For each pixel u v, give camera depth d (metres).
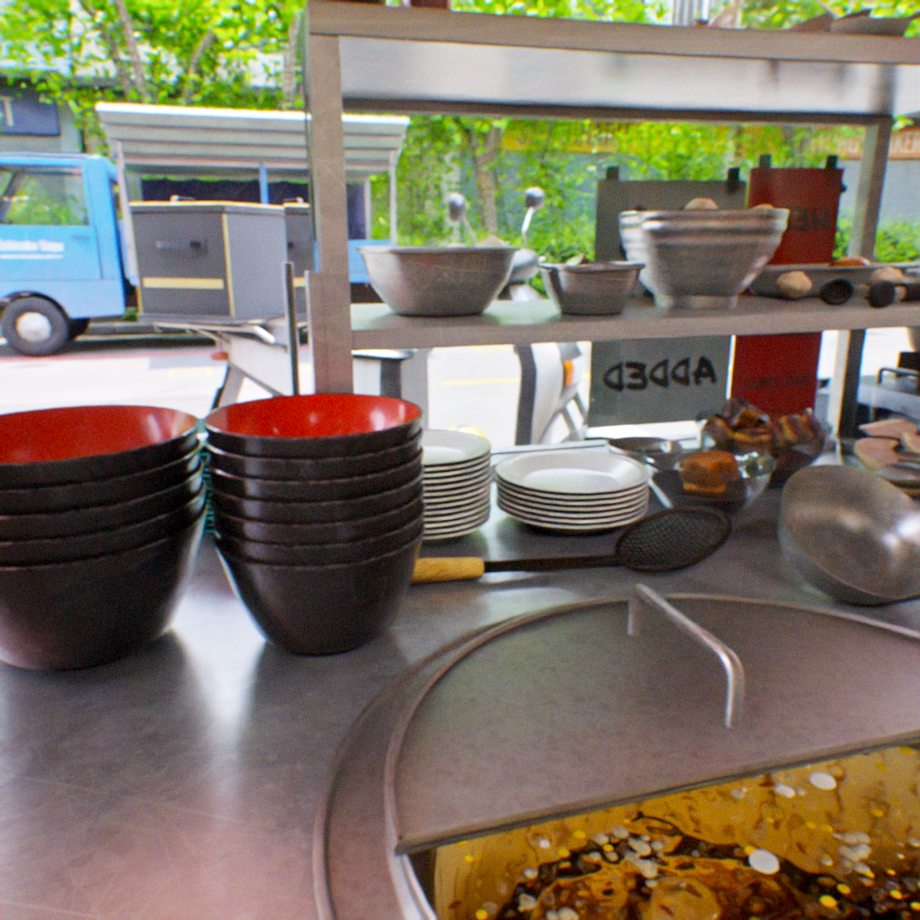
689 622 0.476
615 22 0.632
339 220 0.613
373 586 0.533
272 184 9.590
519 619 0.557
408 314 0.746
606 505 0.784
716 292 0.796
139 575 0.521
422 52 0.633
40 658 0.525
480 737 0.434
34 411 0.614
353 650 0.575
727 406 0.972
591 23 0.627
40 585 0.490
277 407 0.615
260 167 8.044
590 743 0.429
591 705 0.464
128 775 0.445
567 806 0.377
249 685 0.532
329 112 0.592
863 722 0.449
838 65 0.703
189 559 0.564
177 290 3.048
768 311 0.771
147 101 10.379
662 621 0.565
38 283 7.803
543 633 0.548
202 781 0.439
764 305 0.839
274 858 0.385
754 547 0.765
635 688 0.481
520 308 0.829
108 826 0.407
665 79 0.748
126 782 0.439
